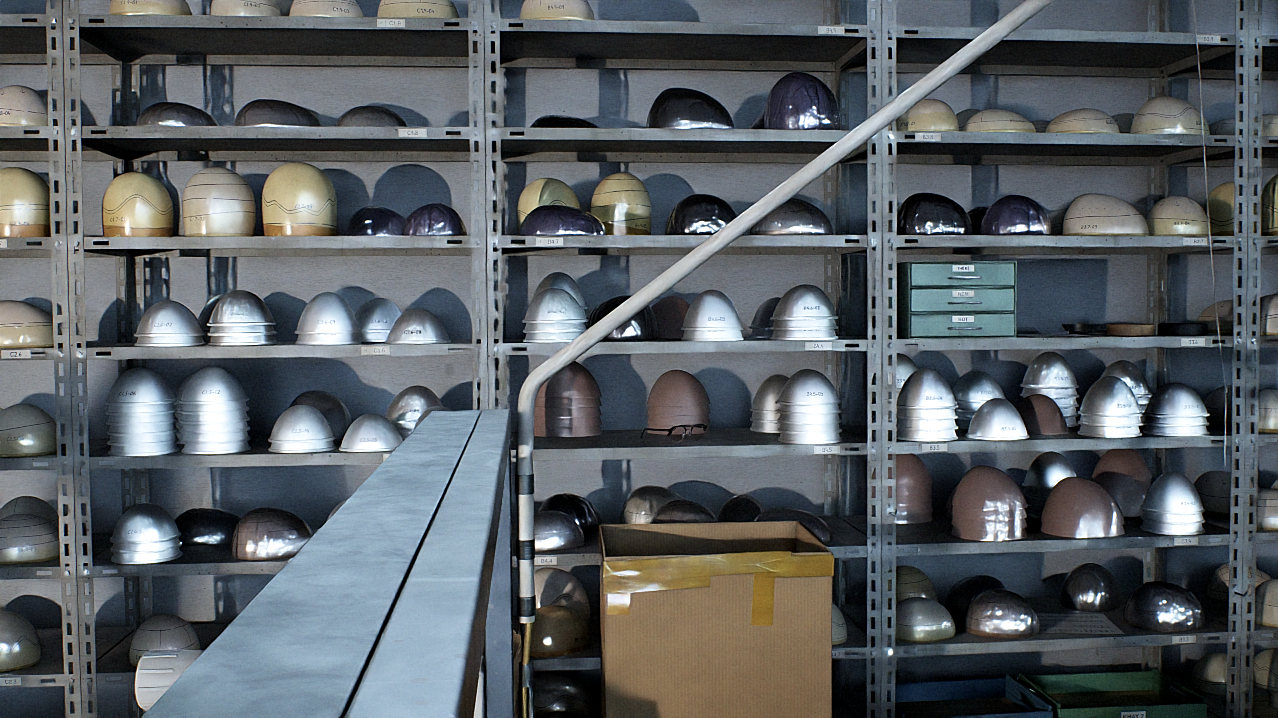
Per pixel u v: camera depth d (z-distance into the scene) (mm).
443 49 3236
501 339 2936
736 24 2965
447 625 444
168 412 2914
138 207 2870
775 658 2575
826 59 3404
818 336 3029
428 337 2960
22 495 3370
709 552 2944
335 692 366
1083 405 3188
